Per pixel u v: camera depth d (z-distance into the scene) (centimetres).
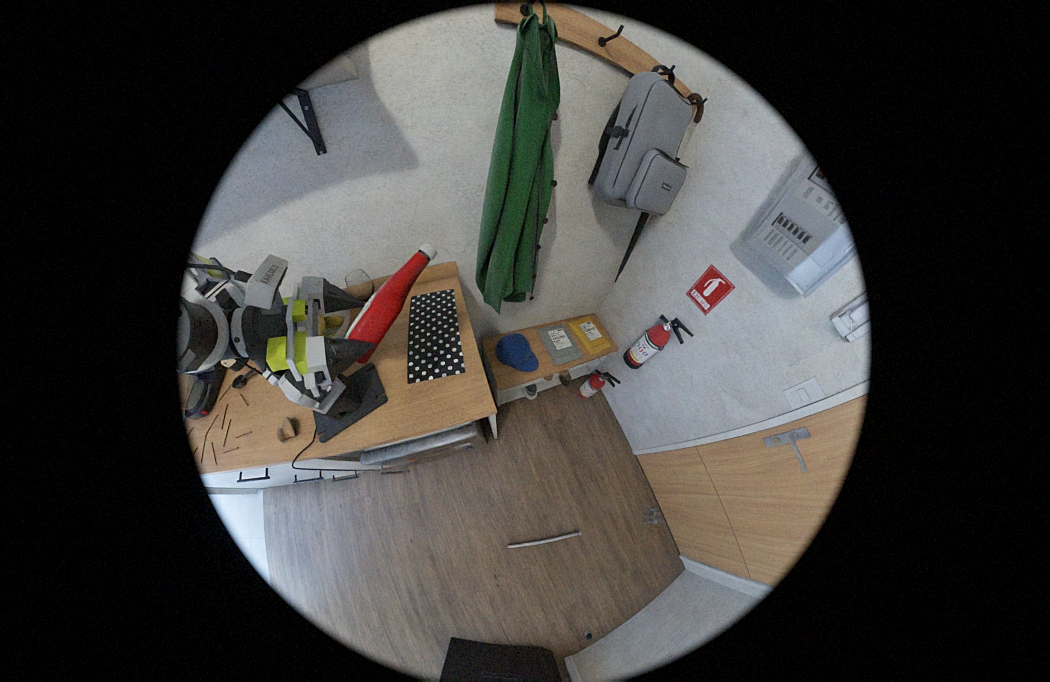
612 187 42.5
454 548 77.5
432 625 47.6
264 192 17.8
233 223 16.7
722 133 28.5
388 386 40.8
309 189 24.0
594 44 15.7
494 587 67.1
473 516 89.9
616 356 122.1
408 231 45.7
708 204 45.4
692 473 74.6
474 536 83.3
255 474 31.3
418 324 51.4
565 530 90.0
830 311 20.3
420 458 72.6
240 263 23.3
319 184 24.6
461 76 19.4
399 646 34.8
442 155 32.9
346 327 41.2
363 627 36.1
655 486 101.8
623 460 117.1
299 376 13.9
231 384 28.1
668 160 30.9
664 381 88.7
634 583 68.9
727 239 44.4
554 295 97.5
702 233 52.1
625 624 51.8
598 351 109.7
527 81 18.2
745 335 47.3
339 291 21.4
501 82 22.3
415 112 22.7
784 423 34.9
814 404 25.6
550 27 10.2
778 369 37.3
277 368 11.5
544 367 100.4
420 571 65.9
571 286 96.0
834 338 20.1
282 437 26.0
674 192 39.0
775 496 34.0
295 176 20.1
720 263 49.8
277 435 25.1
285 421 27.7
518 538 85.5
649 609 55.1
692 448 74.9
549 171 33.7
